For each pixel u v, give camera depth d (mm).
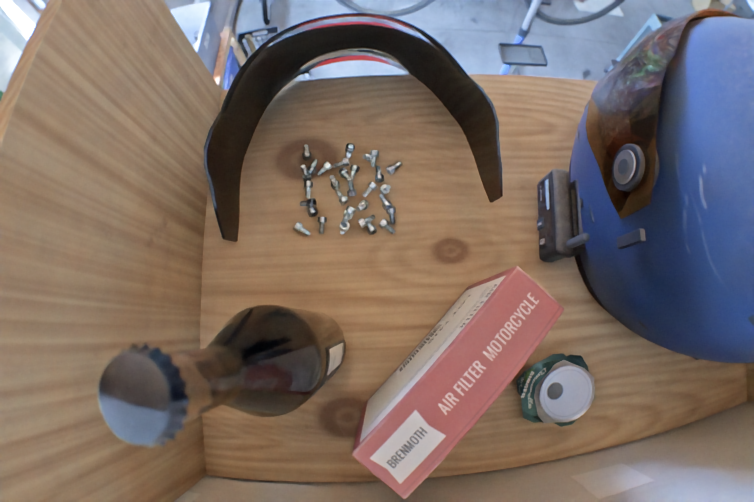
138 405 80
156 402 81
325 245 353
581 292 339
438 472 300
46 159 152
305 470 301
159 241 273
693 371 314
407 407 196
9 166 127
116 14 197
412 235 354
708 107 159
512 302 210
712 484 179
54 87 152
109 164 209
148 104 253
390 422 194
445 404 196
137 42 228
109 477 172
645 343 324
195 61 329
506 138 380
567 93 396
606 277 268
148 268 255
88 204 189
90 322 185
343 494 280
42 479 121
